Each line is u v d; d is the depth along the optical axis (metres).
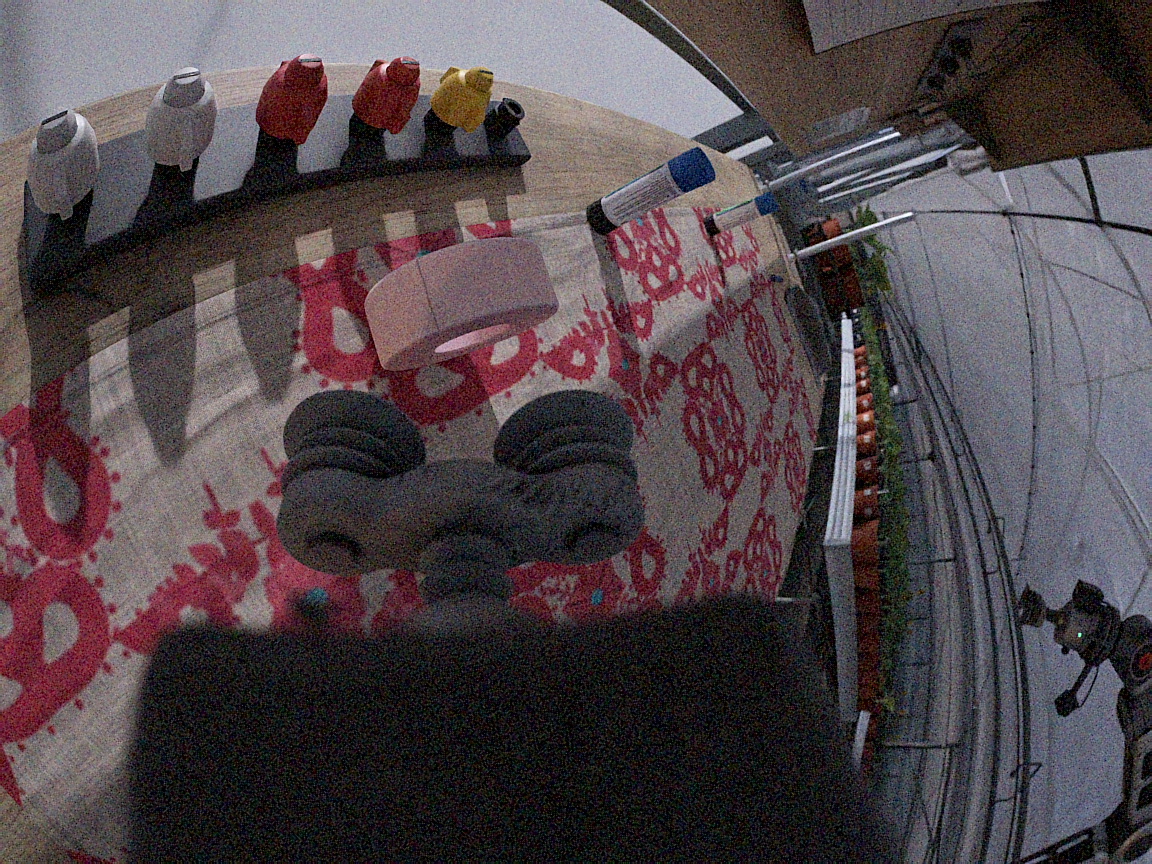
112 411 0.074
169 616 0.079
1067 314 1.538
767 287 0.654
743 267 0.559
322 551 0.060
